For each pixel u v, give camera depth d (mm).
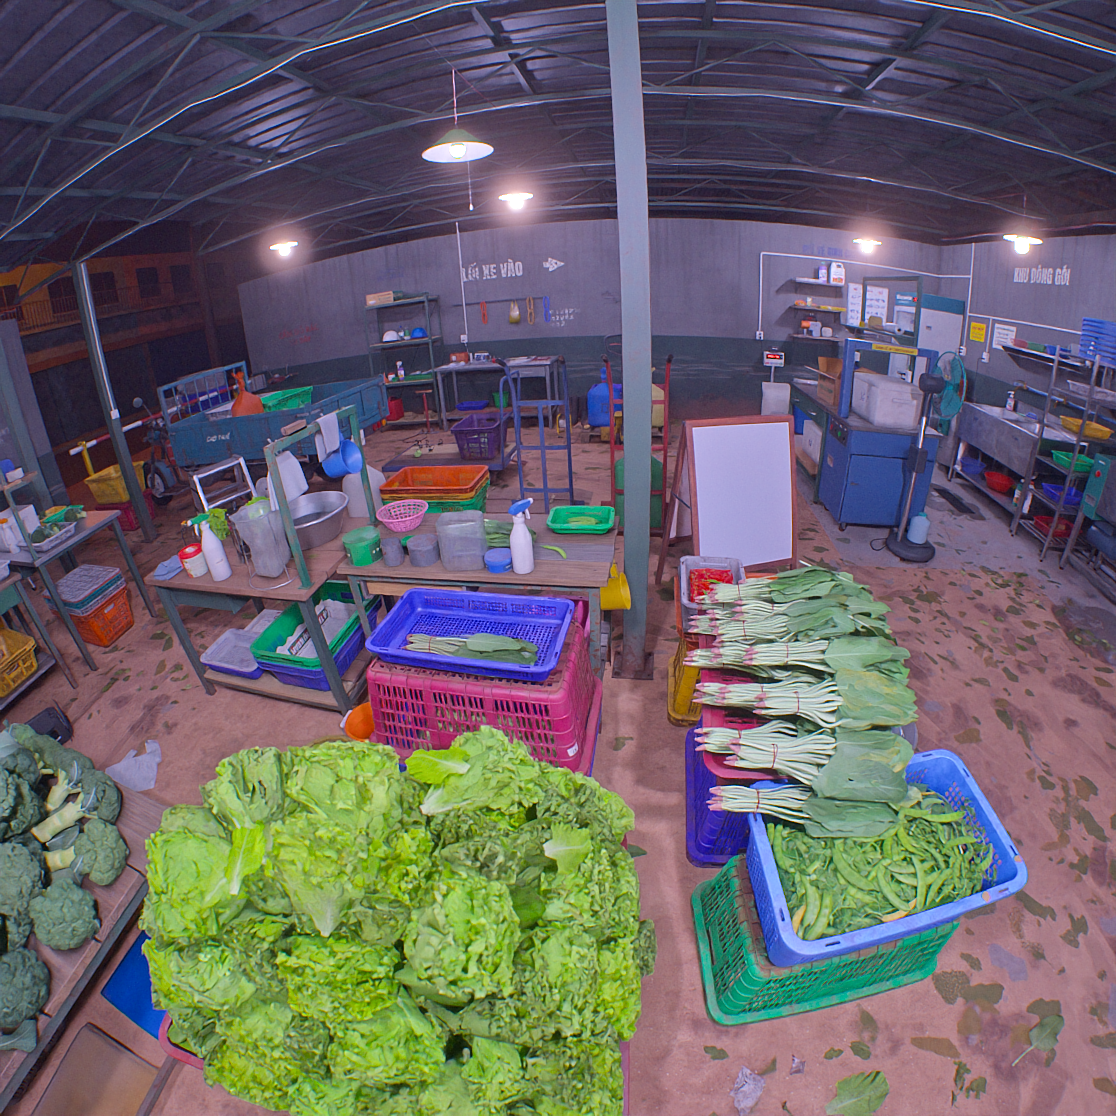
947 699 1908
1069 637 2111
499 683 1342
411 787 952
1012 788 1422
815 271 5177
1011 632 2239
